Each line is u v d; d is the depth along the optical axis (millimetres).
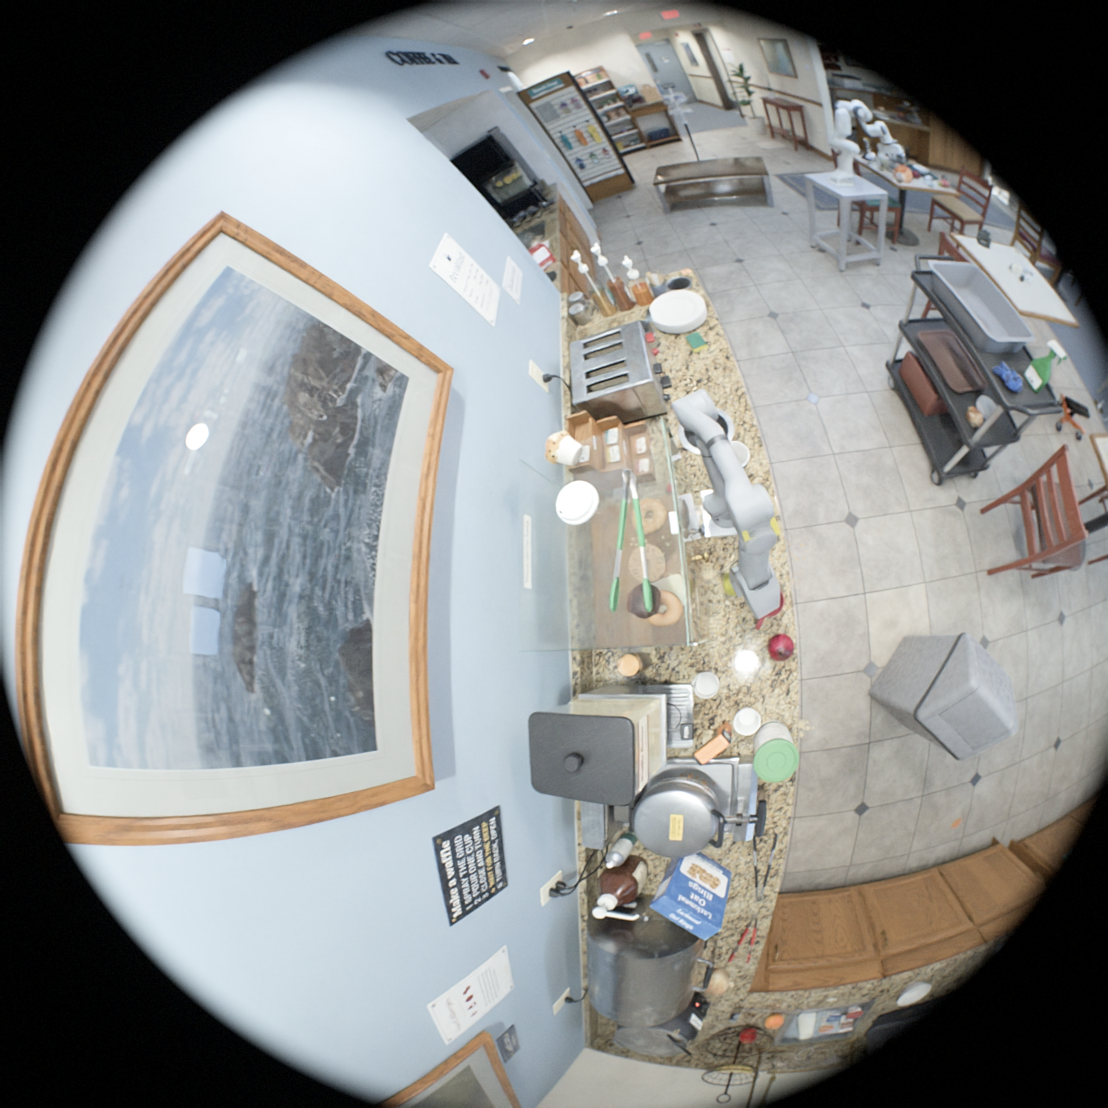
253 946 132
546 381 1108
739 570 707
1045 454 766
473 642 692
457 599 670
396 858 403
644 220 2663
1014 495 784
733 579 740
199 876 135
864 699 1327
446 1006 300
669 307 1175
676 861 760
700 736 914
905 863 882
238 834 198
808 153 1777
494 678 730
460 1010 316
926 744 1069
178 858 124
